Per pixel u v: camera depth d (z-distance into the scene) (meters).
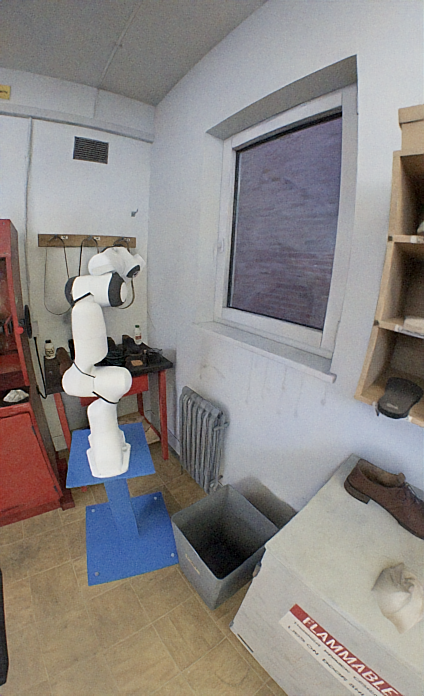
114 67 0.931
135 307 1.806
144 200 1.585
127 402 1.991
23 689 0.358
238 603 0.815
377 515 0.452
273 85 0.662
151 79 1.067
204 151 1.049
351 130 0.594
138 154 1.435
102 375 0.777
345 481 0.551
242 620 0.560
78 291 0.696
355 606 0.273
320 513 0.479
